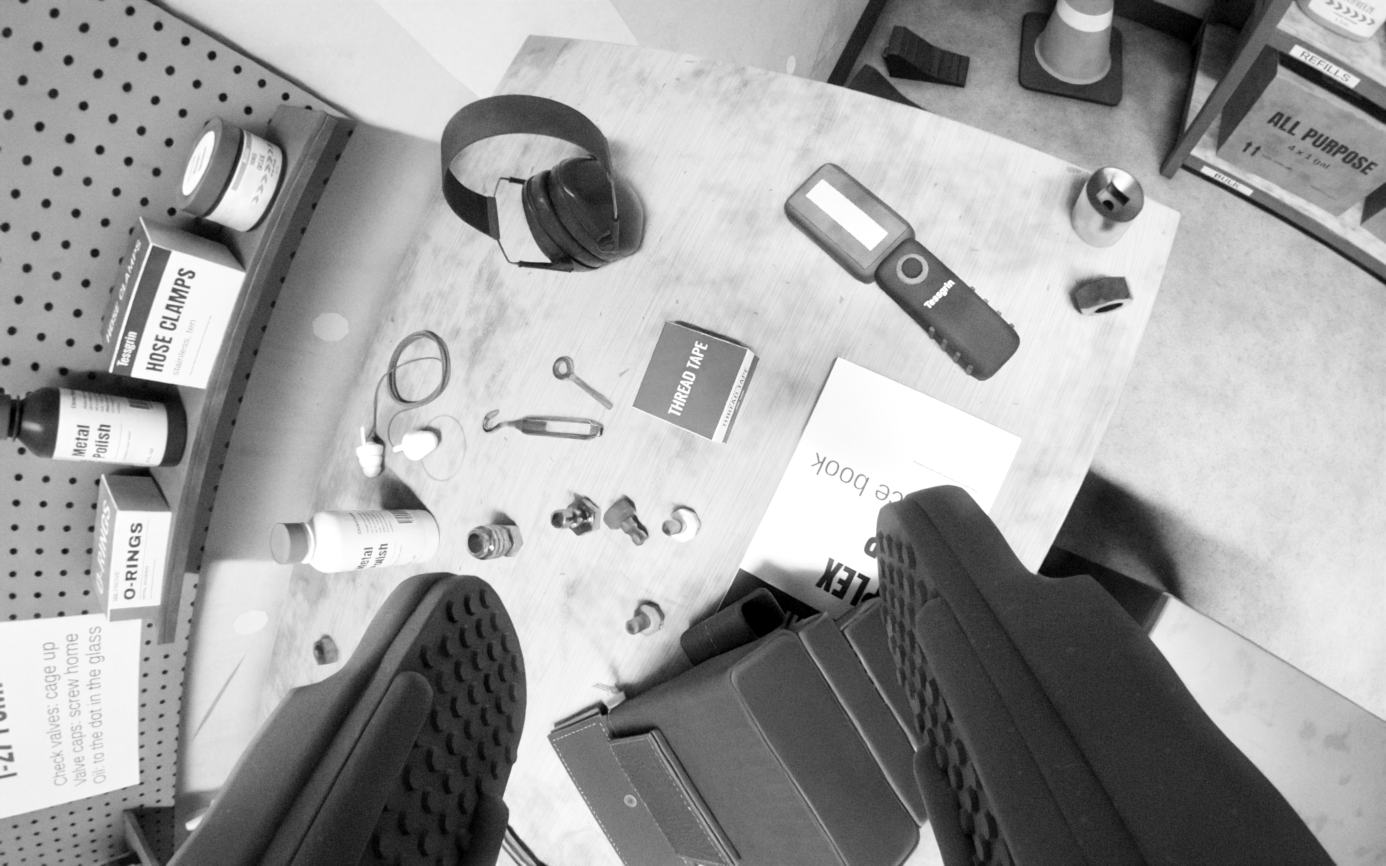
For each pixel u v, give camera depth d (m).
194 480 0.364
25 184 0.232
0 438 0.236
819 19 1.108
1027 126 1.180
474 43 0.531
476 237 0.557
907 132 0.406
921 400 0.379
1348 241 0.764
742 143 0.457
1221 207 0.984
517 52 0.579
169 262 0.296
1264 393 0.921
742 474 0.426
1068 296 0.352
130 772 0.446
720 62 0.476
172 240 0.309
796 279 0.427
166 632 0.374
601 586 0.459
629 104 0.506
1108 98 1.085
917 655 0.058
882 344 0.399
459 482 0.527
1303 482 0.863
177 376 0.338
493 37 0.545
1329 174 0.704
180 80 0.301
